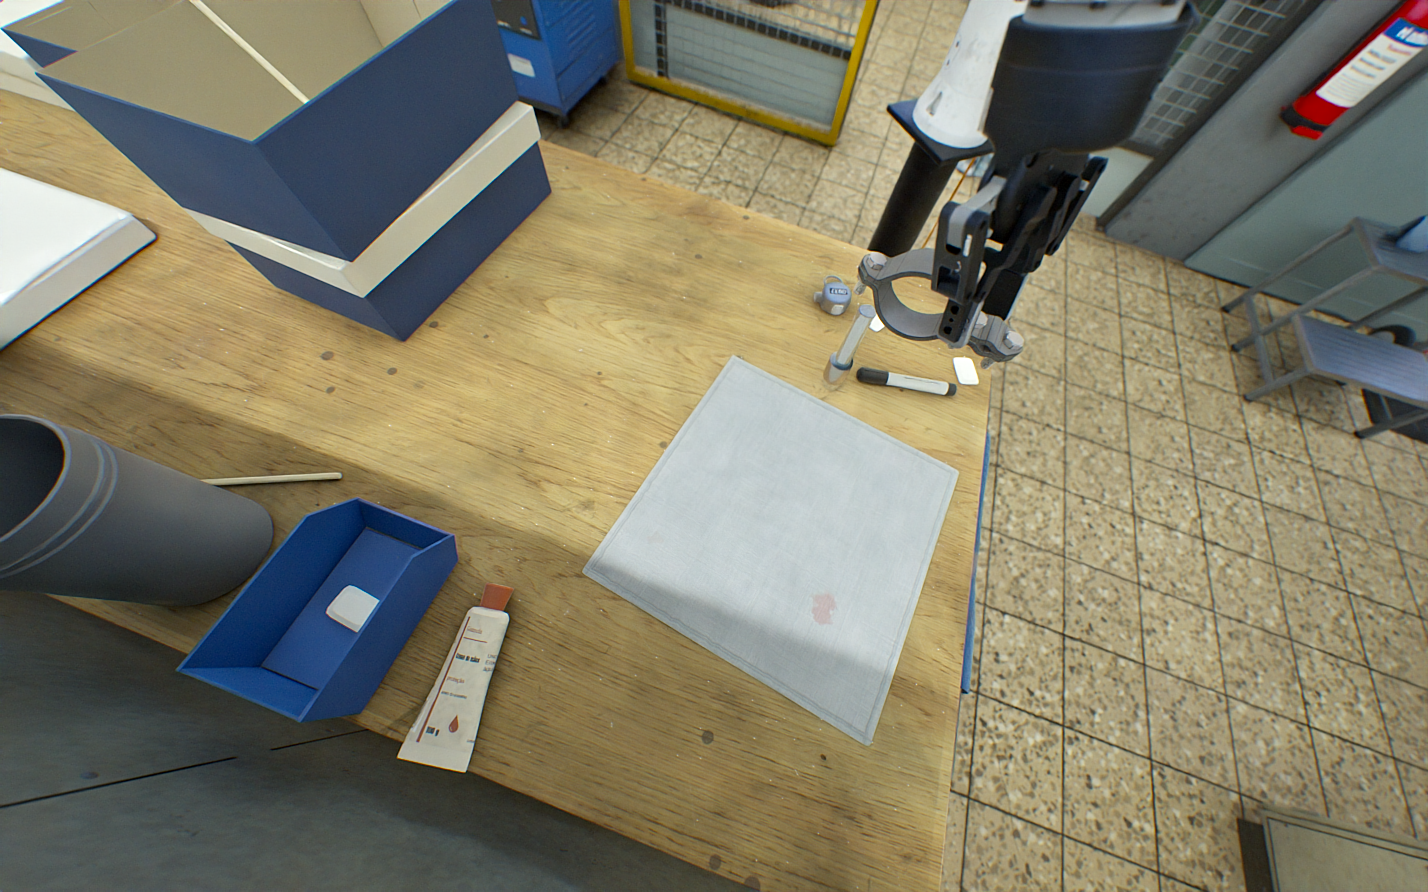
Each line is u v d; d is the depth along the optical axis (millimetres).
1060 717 1258
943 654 471
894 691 451
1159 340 1964
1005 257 268
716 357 603
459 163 535
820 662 453
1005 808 1150
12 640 415
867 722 435
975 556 606
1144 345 1940
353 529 442
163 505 351
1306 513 1653
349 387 526
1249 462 1727
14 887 206
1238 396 1871
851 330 502
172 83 426
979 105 778
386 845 335
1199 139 1831
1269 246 2010
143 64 406
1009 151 233
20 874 212
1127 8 187
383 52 419
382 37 581
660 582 469
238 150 361
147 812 278
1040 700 1271
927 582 503
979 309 300
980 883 1078
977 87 756
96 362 505
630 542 484
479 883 333
